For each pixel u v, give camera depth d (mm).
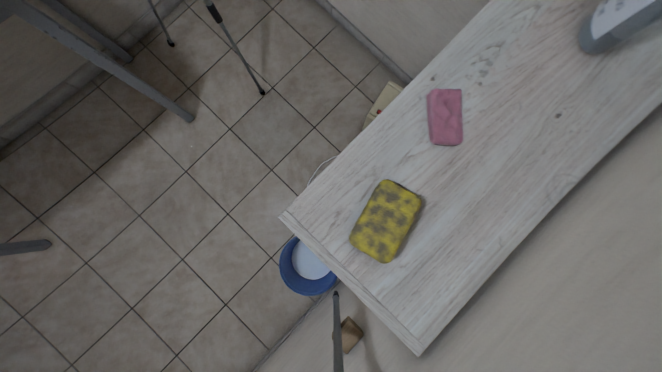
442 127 377
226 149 1325
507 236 381
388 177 387
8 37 1072
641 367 202
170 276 1268
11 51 1103
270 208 1300
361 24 1265
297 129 1337
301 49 1375
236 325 1249
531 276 332
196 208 1298
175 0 1361
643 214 289
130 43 1350
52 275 1267
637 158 359
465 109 397
